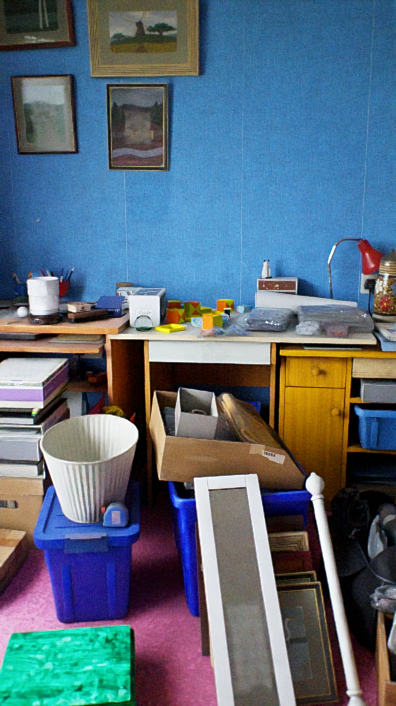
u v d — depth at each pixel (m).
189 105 2.707
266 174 2.736
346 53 2.587
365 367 2.297
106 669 1.524
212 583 1.585
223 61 2.650
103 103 2.748
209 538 1.648
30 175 2.859
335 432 2.399
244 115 2.690
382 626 1.580
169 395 2.155
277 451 1.792
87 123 2.775
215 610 1.549
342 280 2.803
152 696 1.575
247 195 2.766
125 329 2.418
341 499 1.949
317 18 2.570
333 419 2.388
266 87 2.654
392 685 1.394
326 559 1.654
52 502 1.942
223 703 1.437
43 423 2.179
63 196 2.863
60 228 2.900
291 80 2.636
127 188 2.821
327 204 2.735
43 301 2.359
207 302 2.899
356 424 2.514
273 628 1.538
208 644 1.707
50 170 2.843
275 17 2.587
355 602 1.718
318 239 2.774
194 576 1.824
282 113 2.670
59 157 2.825
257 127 2.695
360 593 1.711
